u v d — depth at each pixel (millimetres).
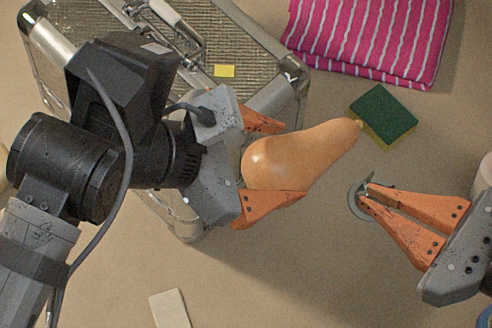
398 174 1239
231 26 1101
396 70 1276
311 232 1208
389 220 807
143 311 1169
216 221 761
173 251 1201
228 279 1184
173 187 749
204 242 1205
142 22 1105
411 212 819
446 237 1201
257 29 1099
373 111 1252
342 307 1166
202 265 1193
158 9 1098
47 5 1119
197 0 1118
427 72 1273
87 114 671
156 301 1168
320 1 1325
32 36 1114
